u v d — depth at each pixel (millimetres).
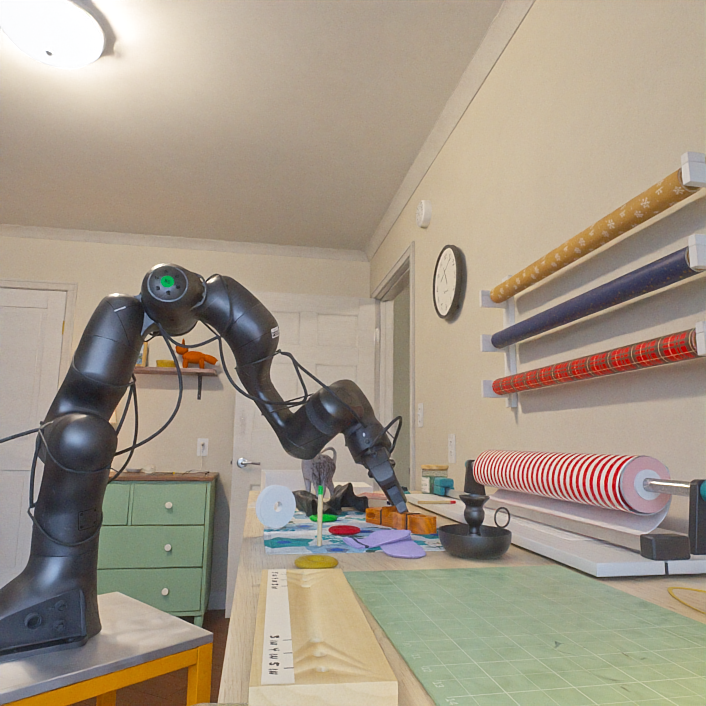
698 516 747
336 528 988
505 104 1797
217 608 3452
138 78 2084
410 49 1910
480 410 1898
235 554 3314
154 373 3569
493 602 571
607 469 910
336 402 1086
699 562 704
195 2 1716
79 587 926
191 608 3009
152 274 1017
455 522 1171
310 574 594
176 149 2594
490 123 1913
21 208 3286
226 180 2898
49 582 907
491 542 787
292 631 414
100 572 2958
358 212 3278
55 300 3579
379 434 1026
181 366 3652
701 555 736
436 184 2498
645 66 1127
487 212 1908
